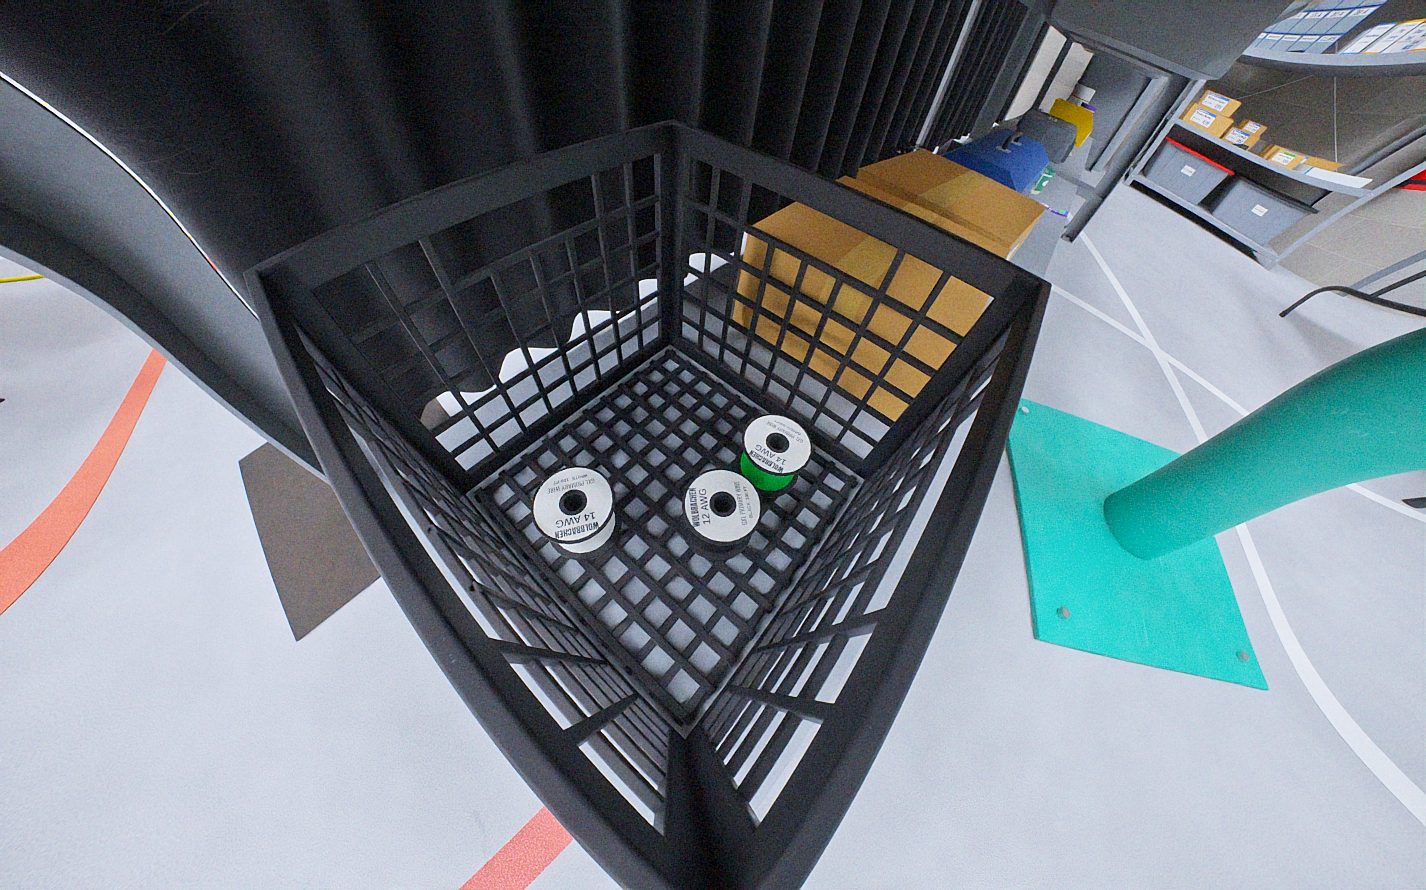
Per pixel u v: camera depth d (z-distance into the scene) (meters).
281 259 0.163
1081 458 0.731
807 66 0.761
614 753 0.118
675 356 0.518
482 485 0.392
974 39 1.389
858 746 0.078
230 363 0.229
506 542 0.360
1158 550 0.568
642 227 0.792
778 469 0.366
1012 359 0.169
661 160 0.328
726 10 0.587
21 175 0.124
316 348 0.189
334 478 0.101
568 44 0.445
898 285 0.404
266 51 0.245
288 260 0.166
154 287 0.170
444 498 0.239
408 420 0.279
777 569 0.371
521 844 0.347
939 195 0.584
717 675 0.306
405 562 0.092
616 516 0.377
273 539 0.495
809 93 0.894
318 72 0.270
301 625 0.437
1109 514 0.641
